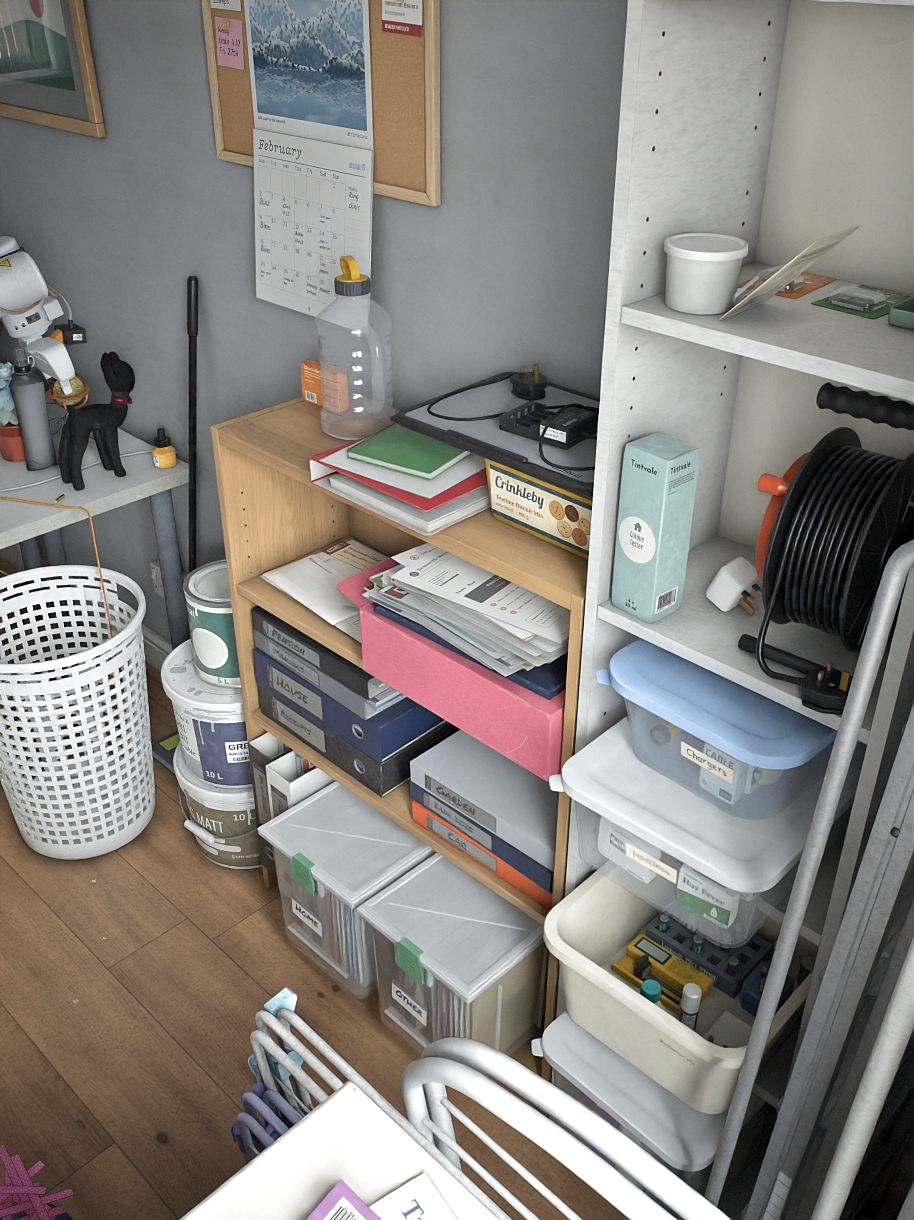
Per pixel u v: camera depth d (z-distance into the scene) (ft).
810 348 3.598
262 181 6.571
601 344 5.355
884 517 3.875
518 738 5.210
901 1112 5.318
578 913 5.281
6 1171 4.667
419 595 5.482
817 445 3.992
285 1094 4.399
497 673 5.253
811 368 3.557
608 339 4.068
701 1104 4.860
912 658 3.736
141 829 8.431
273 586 6.688
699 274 3.822
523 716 5.124
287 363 7.191
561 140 5.088
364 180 5.983
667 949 5.614
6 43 8.097
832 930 4.356
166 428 8.602
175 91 6.969
